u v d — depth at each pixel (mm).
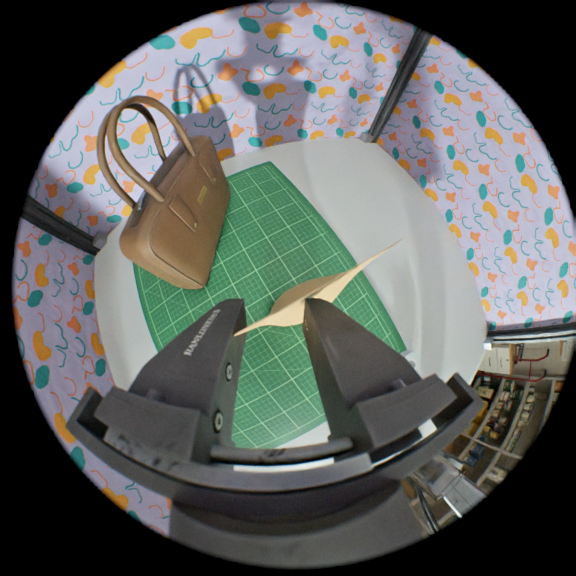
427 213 380
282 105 242
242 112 223
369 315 277
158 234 115
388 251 318
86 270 187
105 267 230
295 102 242
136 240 98
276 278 274
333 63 129
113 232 253
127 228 98
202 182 164
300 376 240
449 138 199
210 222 208
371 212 339
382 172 394
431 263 331
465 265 361
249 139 313
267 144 356
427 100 156
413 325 285
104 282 222
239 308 81
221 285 260
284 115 276
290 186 326
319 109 282
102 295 214
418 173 386
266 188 318
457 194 294
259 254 280
